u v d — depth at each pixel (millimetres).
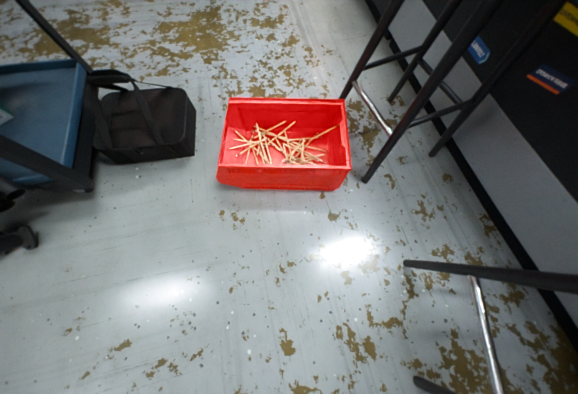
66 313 736
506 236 808
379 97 1083
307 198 884
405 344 697
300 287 760
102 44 1227
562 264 637
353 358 683
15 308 745
